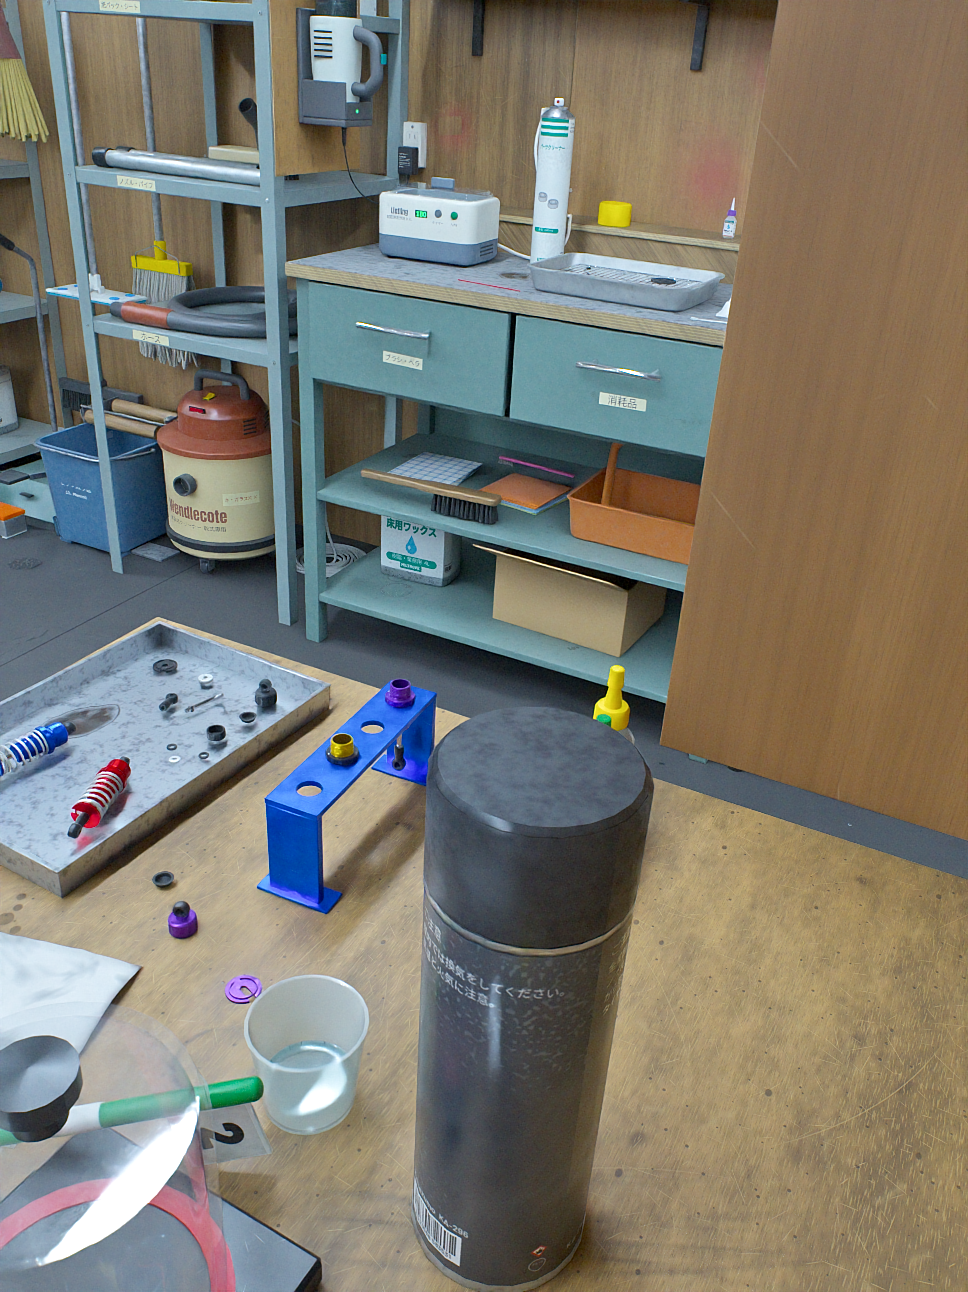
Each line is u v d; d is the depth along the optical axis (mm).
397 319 1981
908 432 524
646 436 1854
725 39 2036
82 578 2650
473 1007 318
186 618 2498
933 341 503
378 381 2055
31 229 3014
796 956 534
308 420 2188
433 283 1926
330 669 2330
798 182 501
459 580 2480
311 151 2107
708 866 590
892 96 470
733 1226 407
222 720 688
